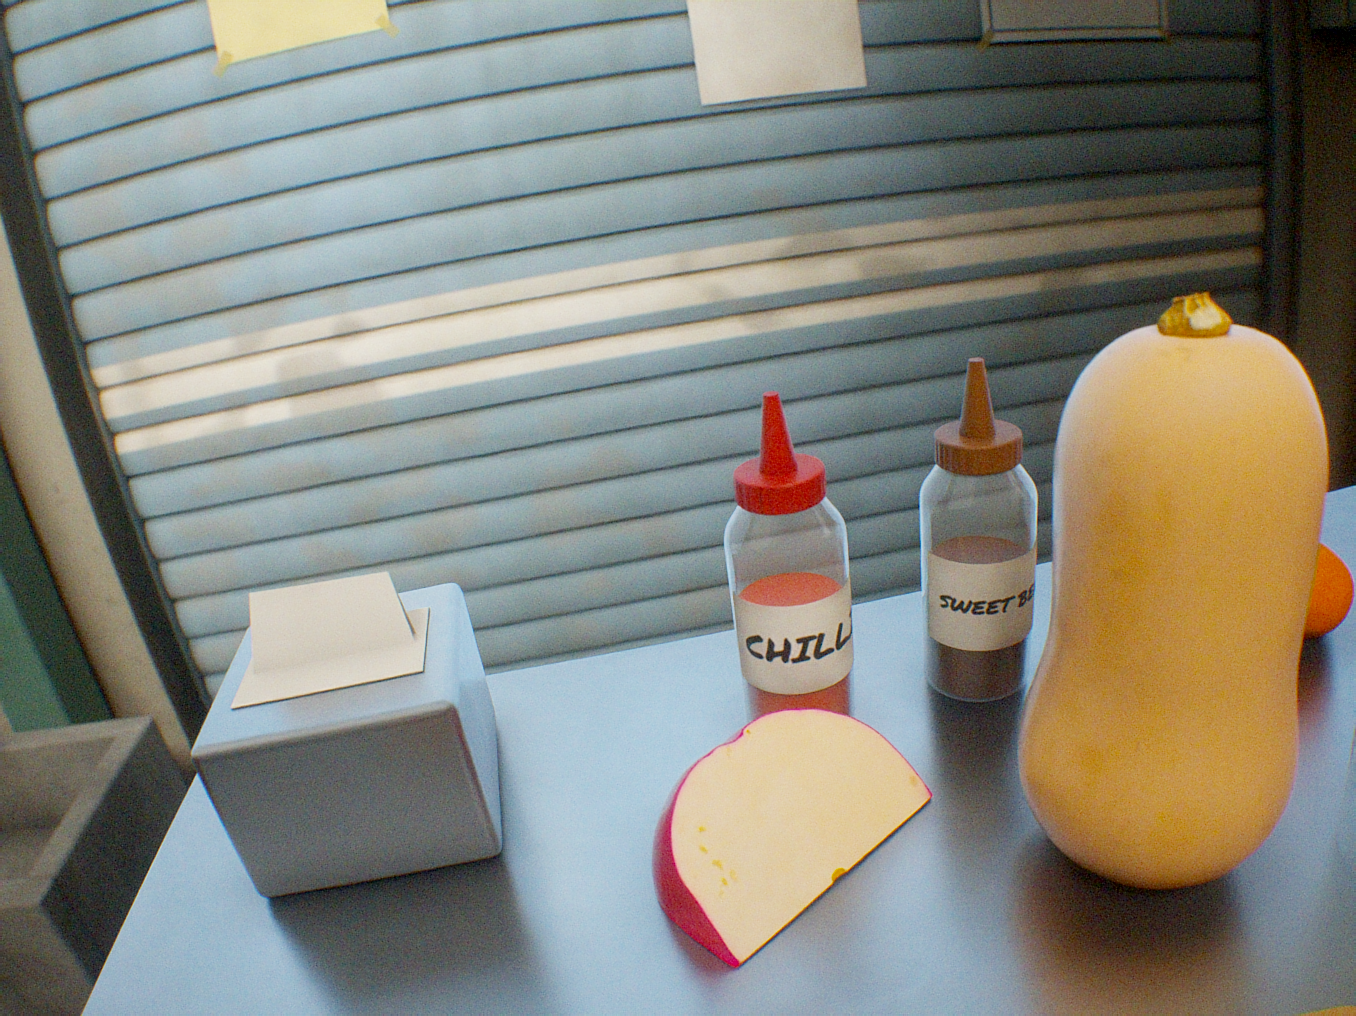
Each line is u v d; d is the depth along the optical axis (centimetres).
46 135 128.9
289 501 158.2
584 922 33.6
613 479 165.7
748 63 140.5
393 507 160.8
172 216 137.9
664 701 47.6
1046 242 157.8
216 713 35.6
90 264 137.8
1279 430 22.2
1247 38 148.5
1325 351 167.9
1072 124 150.6
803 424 164.8
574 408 158.5
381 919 34.8
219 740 33.6
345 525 161.8
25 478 143.8
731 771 34.2
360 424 154.8
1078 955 27.9
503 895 35.6
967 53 144.0
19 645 138.3
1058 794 29.2
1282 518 22.6
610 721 46.6
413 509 161.7
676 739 44.3
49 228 134.3
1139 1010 25.2
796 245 152.8
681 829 32.3
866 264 155.5
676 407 160.7
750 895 32.0
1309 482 22.6
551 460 161.4
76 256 137.2
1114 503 25.0
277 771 33.9
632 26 137.3
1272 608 23.6
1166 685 25.3
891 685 45.7
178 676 164.3
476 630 173.4
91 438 145.5
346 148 137.6
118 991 31.3
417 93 136.0
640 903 34.2
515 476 161.5
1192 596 24.0
